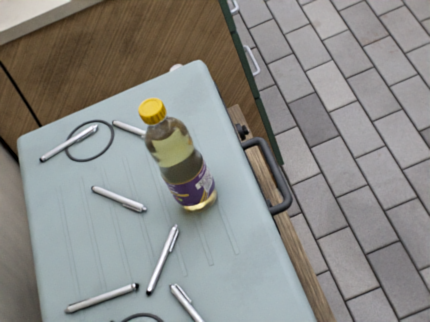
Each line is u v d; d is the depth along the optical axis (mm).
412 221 1928
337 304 1848
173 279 1035
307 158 2147
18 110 1633
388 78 2241
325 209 2024
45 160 1249
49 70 1578
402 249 1888
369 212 1980
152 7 1537
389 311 1799
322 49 2393
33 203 1197
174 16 1570
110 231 1118
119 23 1542
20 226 1592
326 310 1357
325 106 2247
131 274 1060
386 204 1980
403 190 1991
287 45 2450
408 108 2152
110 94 1677
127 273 1062
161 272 1047
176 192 1044
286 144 2200
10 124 1656
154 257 1066
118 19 1534
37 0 1490
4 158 1679
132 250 1085
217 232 1061
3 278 1378
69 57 1569
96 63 1601
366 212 1982
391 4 2428
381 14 2417
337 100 2246
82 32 1532
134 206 1124
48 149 1263
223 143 1159
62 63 1575
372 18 2414
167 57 1646
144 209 1116
